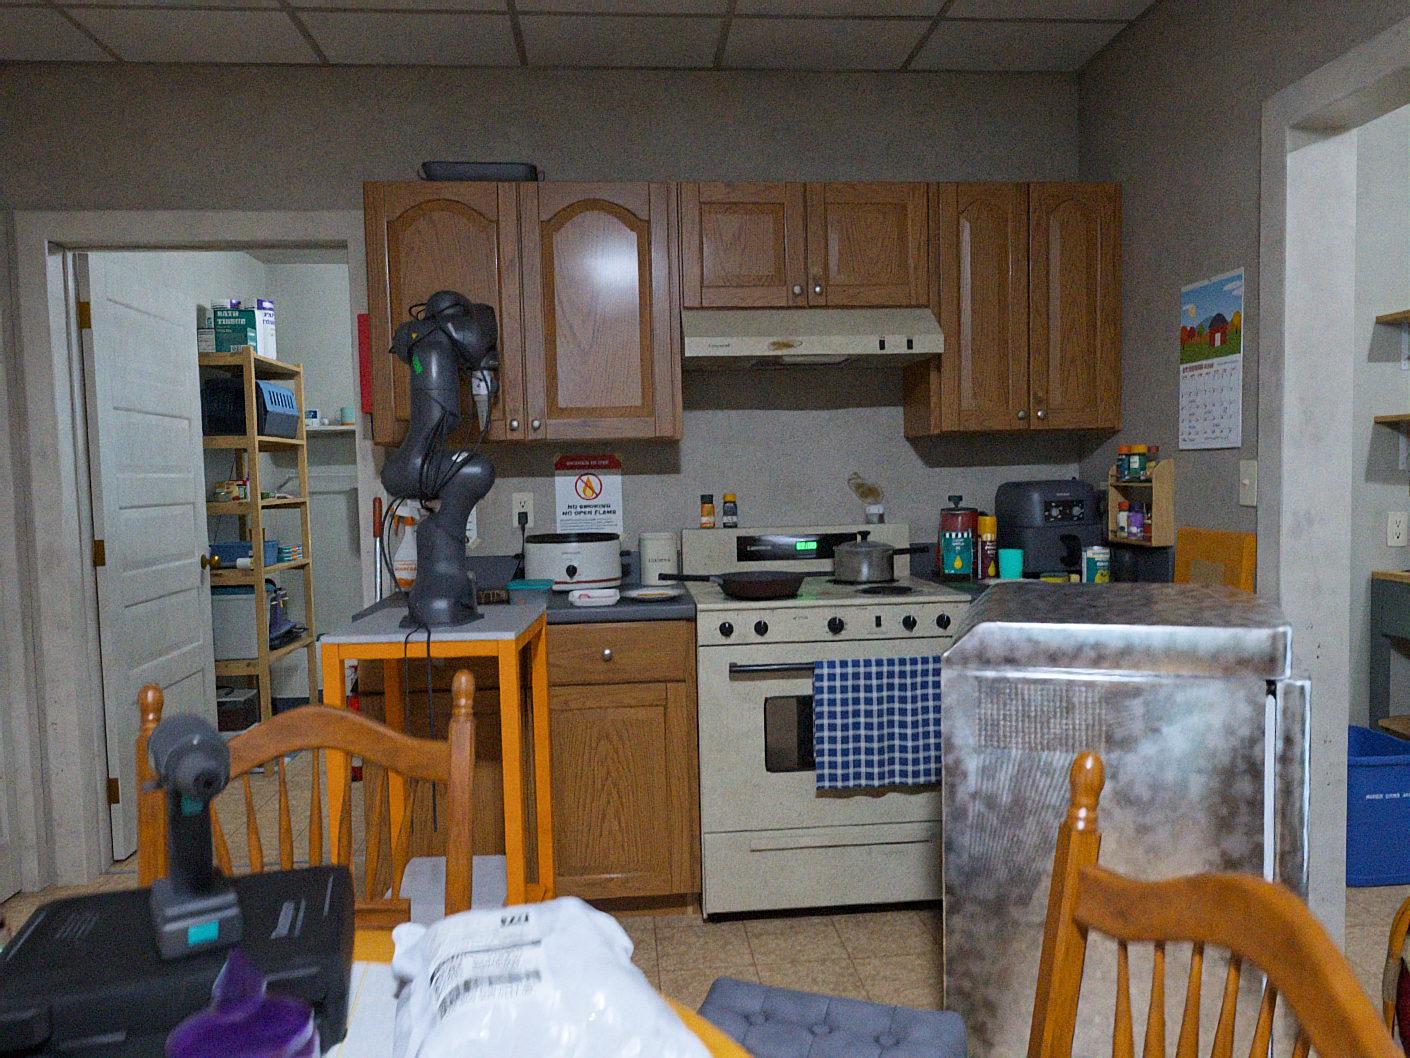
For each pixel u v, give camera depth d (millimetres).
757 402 3406
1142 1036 1911
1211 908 804
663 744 2827
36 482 3204
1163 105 2915
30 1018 838
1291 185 2382
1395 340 3324
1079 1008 1944
